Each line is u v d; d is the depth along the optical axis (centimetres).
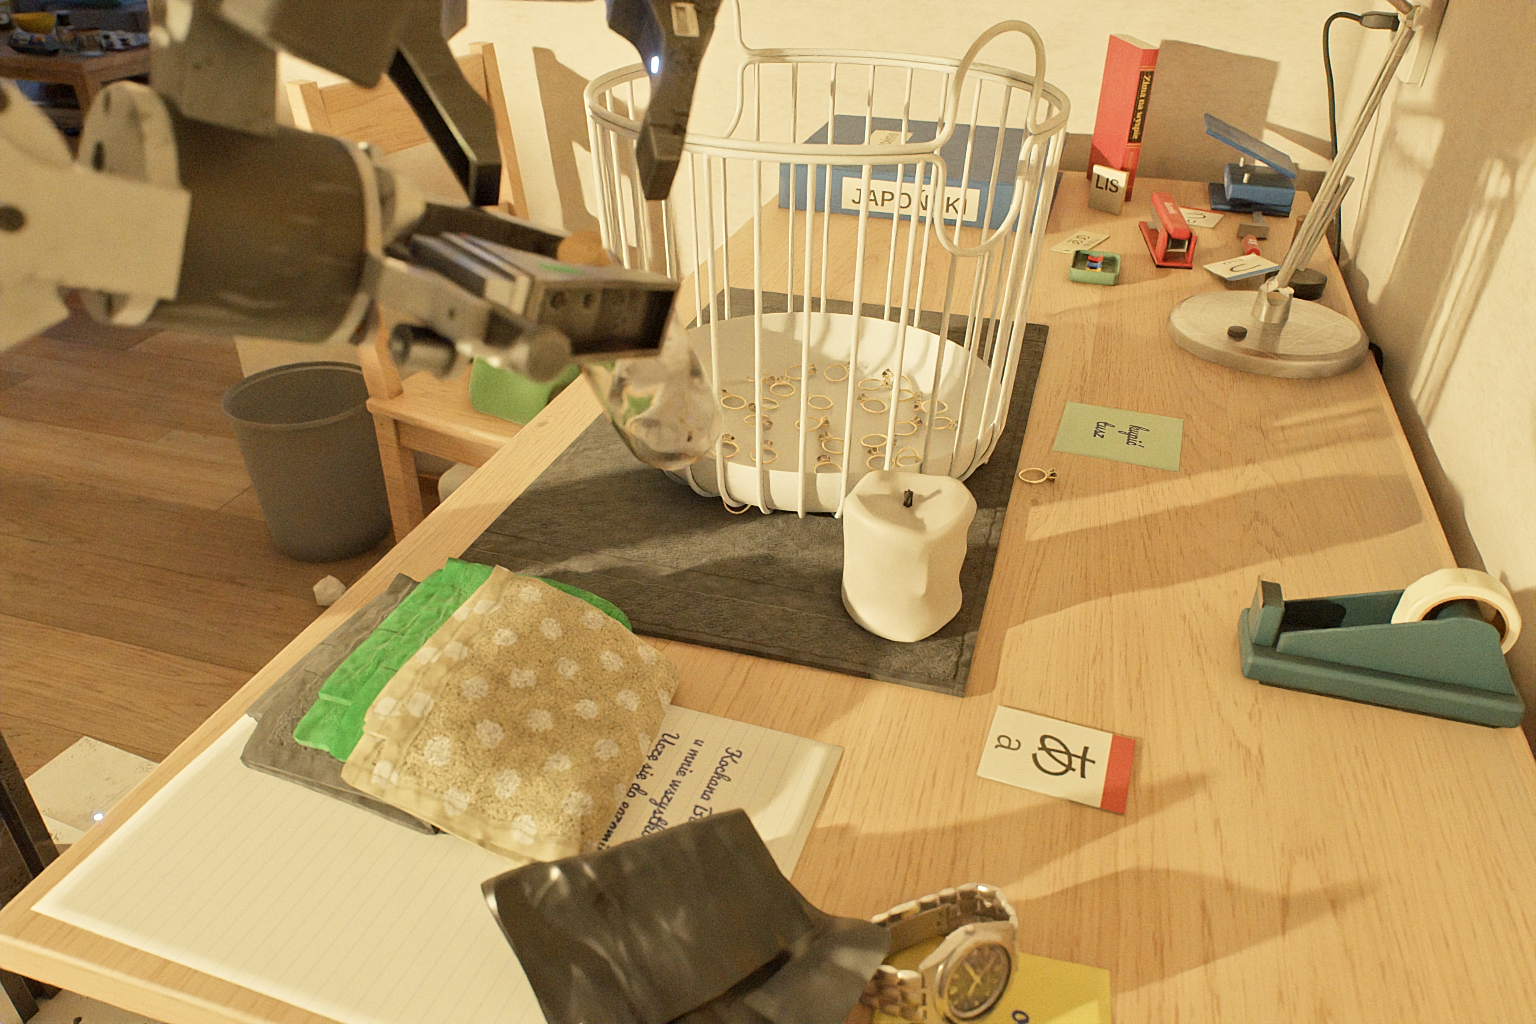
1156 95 146.8
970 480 77.6
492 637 53.9
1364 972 44.9
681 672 60.2
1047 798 52.7
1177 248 117.0
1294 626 61.5
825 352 92.0
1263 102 143.5
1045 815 51.8
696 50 38.5
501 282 27.5
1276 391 91.7
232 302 26.8
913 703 58.3
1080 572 68.9
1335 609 60.4
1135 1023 42.8
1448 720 57.8
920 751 55.3
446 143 37.3
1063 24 145.8
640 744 53.1
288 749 53.0
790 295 90.5
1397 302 101.4
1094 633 63.6
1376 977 44.7
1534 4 79.8
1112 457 81.6
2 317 23.4
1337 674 58.2
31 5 501.0
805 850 49.9
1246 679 60.4
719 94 163.9
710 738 55.9
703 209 173.8
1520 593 65.3
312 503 191.6
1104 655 62.0
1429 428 86.6
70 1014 70.7
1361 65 134.6
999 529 72.2
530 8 165.7
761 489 69.3
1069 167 154.6
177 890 47.5
